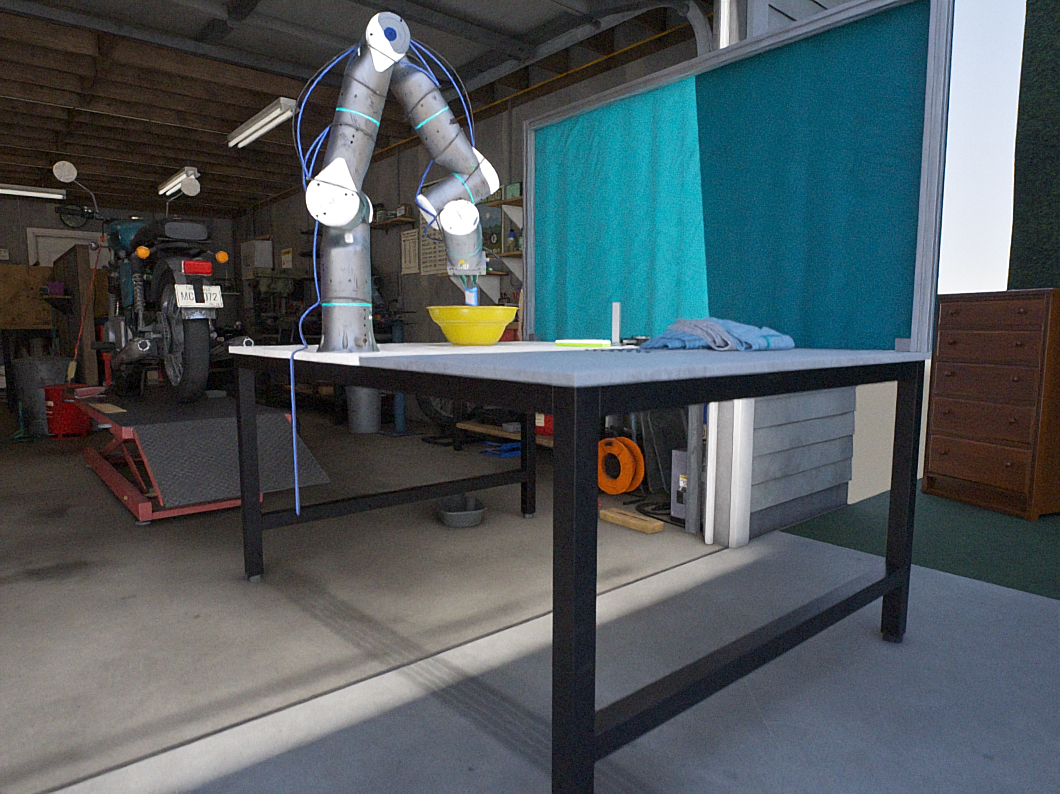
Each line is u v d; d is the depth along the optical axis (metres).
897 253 1.831
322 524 2.979
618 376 1.008
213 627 1.951
